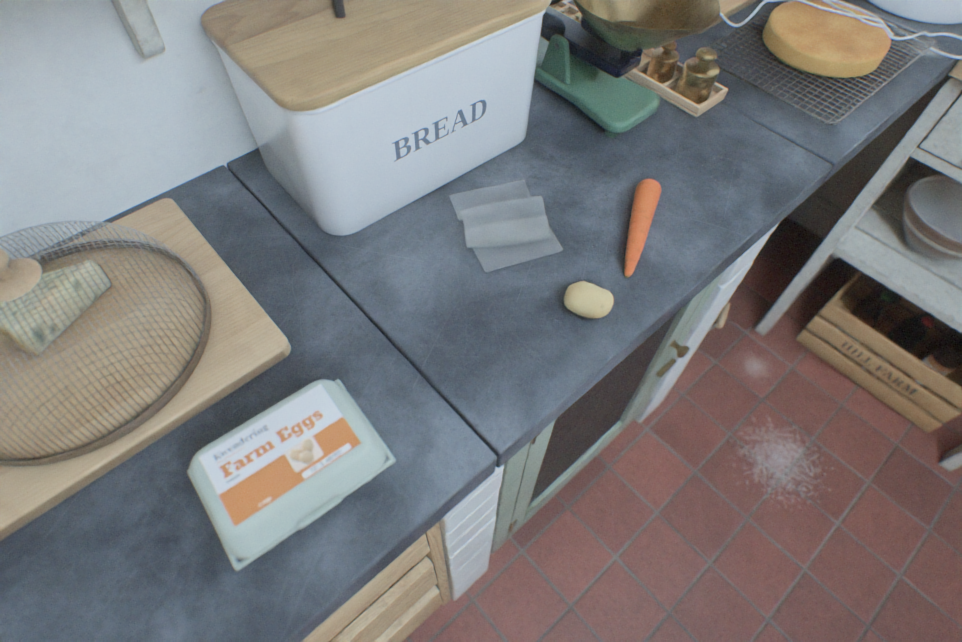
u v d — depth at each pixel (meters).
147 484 0.531
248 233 0.713
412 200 0.743
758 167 0.798
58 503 0.518
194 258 0.665
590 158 0.804
